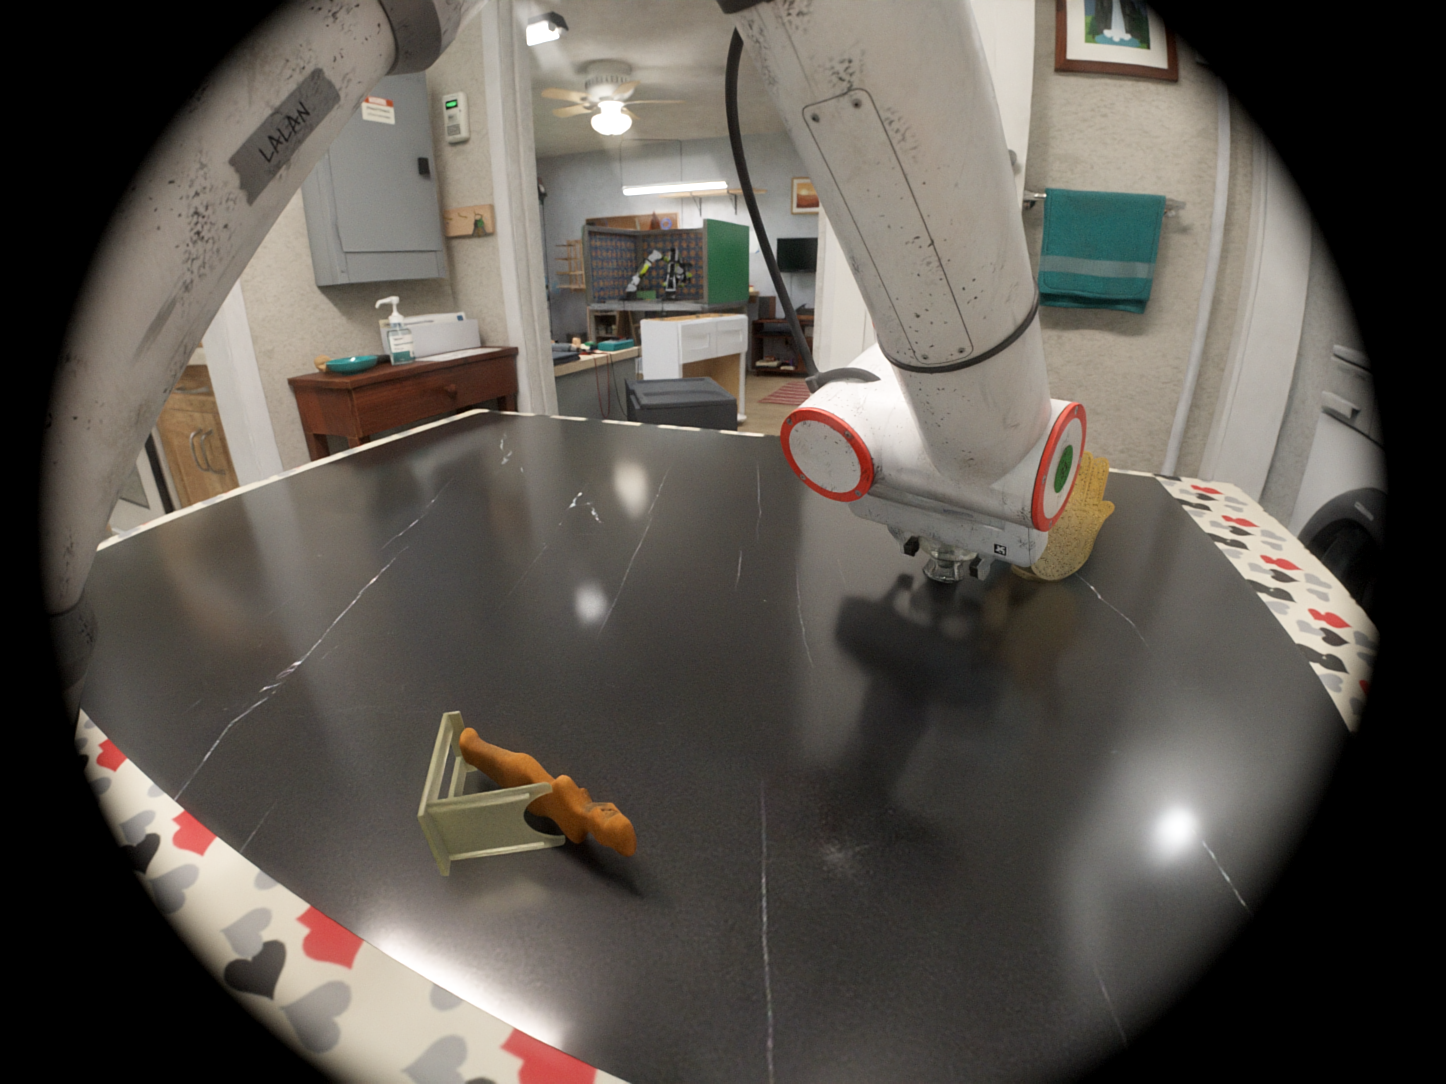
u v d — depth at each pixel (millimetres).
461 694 454
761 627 540
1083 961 254
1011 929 275
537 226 1716
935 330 250
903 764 385
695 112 4929
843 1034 234
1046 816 339
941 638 520
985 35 959
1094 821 333
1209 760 368
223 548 702
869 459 388
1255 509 800
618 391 2475
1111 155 1055
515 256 1660
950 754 392
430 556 681
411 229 1502
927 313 244
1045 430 315
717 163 5984
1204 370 1129
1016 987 247
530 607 575
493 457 1050
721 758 394
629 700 449
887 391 389
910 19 156
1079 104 1042
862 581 618
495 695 454
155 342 162
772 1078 218
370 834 330
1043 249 1112
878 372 413
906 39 160
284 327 1325
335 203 1289
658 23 3006
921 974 258
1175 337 1130
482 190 1623
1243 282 1028
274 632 528
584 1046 230
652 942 277
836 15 155
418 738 408
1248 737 383
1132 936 262
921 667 482
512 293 1698
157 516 1830
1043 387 295
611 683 467
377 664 488
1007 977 252
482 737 411
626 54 3478
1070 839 322
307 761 381
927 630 532
